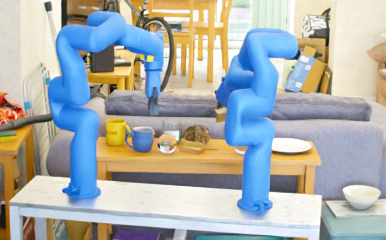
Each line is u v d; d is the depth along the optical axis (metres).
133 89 7.369
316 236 3.054
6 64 4.464
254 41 3.022
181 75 8.511
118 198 3.264
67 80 3.145
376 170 3.973
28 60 4.673
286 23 9.873
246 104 3.042
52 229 3.571
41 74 5.115
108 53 6.222
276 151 3.745
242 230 3.091
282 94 4.053
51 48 5.471
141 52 3.420
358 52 7.059
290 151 3.681
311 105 4.023
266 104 3.068
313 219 3.092
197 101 4.024
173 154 3.672
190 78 7.975
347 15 6.990
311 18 7.506
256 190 3.163
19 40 4.435
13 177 3.972
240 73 3.375
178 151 3.715
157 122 3.940
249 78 3.373
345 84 7.120
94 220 3.166
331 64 7.178
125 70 6.331
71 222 3.972
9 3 4.391
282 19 9.752
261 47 3.017
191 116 4.035
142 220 3.138
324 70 7.388
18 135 4.128
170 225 3.127
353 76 7.105
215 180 3.982
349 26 7.010
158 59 3.494
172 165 3.664
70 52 3.131
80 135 3.209
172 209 3.165
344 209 3.773
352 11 6.982
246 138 3.100
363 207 3.761
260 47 3.014
